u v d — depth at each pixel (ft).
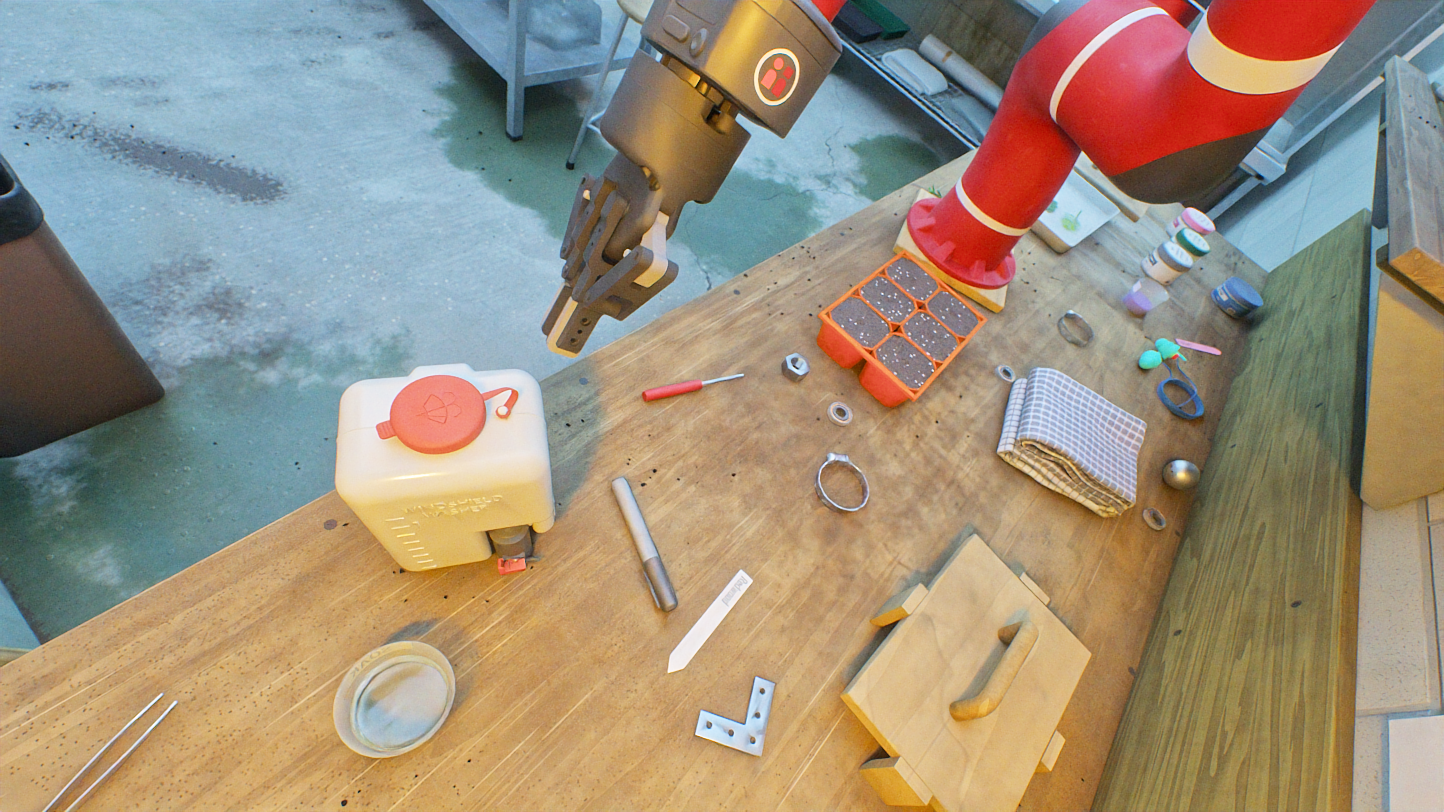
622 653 1.628
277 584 1.450
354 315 5.098
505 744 1.431
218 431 4.262
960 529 2.262
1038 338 3.135
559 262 6.191
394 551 1.380
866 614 1.938
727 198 7.741
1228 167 1.941
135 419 4.128
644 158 0.990
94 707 1.232
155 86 5.677
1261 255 5.614
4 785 1.135
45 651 1.252
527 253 6.112
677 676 1.643
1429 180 1.921
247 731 1.290
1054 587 2.264
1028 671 1.802
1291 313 3.711
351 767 1.316
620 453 1.952
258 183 5.483
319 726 1.335
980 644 1.796
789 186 8.370
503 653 1.532
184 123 5.563
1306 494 2.224
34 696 1.212
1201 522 2.623
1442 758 1.288
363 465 1.127
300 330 4.866
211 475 4.100
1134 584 2.412
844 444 2.295
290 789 1.264
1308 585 1.868
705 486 1.992
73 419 3.868
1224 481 2.746
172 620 1.348
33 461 3.810
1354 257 3.644
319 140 5.992
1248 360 3.647
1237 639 1.918
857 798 1.630
